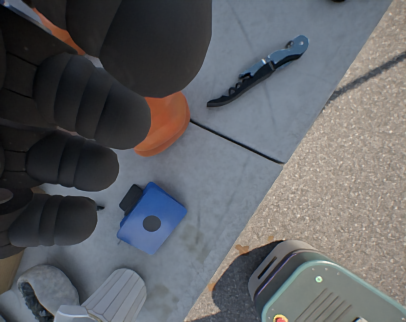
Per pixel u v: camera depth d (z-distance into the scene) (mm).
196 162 221
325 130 786
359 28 174
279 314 644
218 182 215
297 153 818
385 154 733
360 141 754
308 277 615
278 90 195
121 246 254
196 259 225
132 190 243
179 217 221
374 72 734
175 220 221
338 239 785
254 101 202
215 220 217
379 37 727
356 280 580
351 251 774
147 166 239
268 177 200
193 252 226
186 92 222
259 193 203
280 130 195
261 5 197
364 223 759
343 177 774
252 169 204
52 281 248
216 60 211
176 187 229
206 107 216
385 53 723
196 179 222
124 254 253
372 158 745
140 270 247
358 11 174
